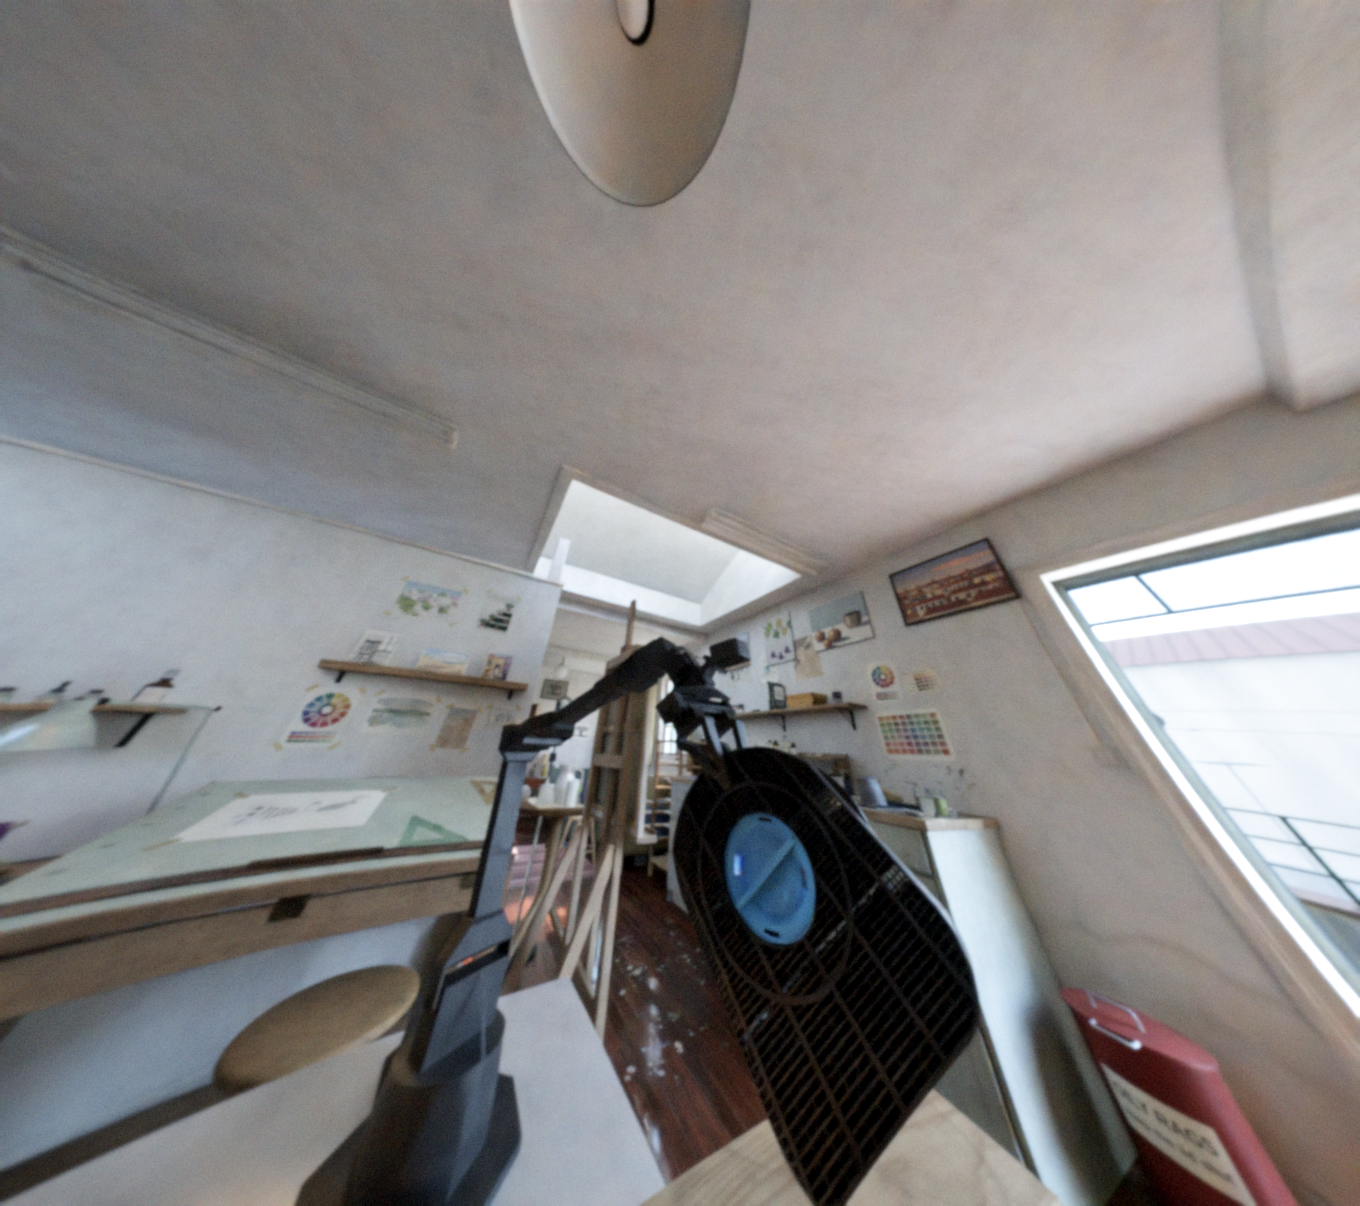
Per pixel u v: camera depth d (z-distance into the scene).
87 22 0.898
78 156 1.075
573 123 0.635
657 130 0.654
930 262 1.112
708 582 4.239
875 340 1.311
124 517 1.541
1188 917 1.317
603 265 1.150
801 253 1.101
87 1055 1.120
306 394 1.570
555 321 1.306
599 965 1.142
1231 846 1.320
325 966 1.336
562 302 1.250
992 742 1.835
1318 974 1.159
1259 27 0.774
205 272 1.266
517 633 2.155
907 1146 0.375
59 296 1.320
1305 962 1.172
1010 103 0.873
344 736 1.582
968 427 1.625
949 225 1.041
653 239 1.088
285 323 1.384
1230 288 1.181
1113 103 0.882
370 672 1.670
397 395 1.626
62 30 0.914
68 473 1.527
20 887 0.839
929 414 1.574
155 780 1.316
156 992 1.185
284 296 1.303
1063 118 0.894
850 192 0.987
